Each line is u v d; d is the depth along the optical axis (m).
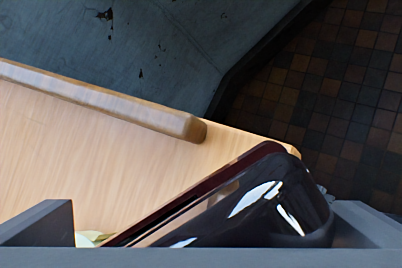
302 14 1.049
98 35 0.611
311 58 1.103
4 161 0.260
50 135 0.248
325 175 1.027
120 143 0.225
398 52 1.012
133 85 0.745
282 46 1.125
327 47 1.090
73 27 0.562
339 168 1.016
